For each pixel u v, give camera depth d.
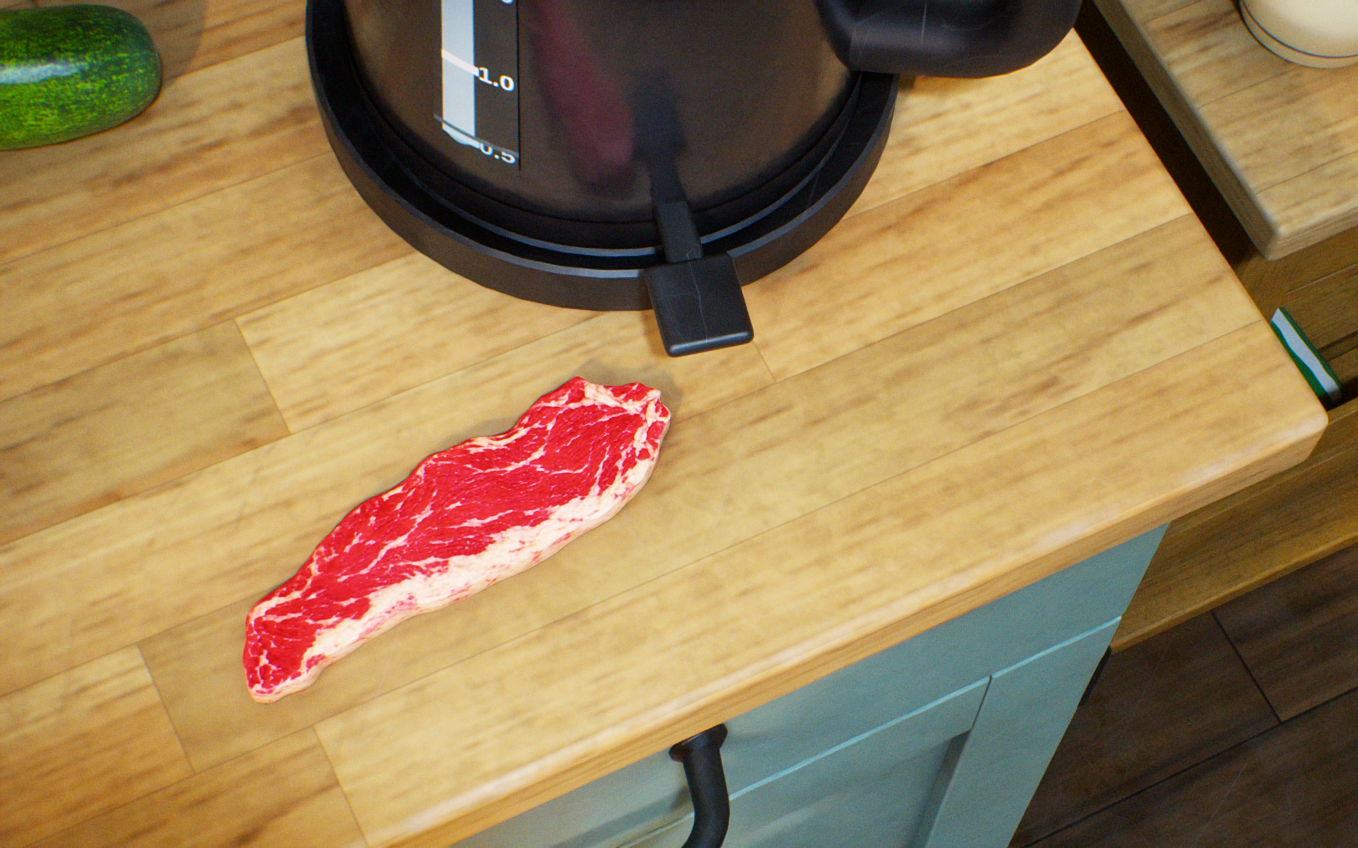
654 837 0.853
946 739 0.934
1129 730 1.635
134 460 0.674
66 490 0.668
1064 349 0.718
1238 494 1.408
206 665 0.650
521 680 0.657
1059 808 1.606
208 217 0.709
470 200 0.689
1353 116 0.911
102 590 0.657
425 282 0.707
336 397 0.688
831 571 0.680
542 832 0.783
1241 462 0.710
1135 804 1.613
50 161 0.712
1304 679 1.664
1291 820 1.619
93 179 0.711
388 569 0.656
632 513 0.682
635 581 0.673
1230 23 0.925
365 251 0.709
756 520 0.684
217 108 0.725
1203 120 0.906
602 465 0.677
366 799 0.639
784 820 0.959
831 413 0.701
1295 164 0.900
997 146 0.747
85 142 0.716
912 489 0.693
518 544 0.664
